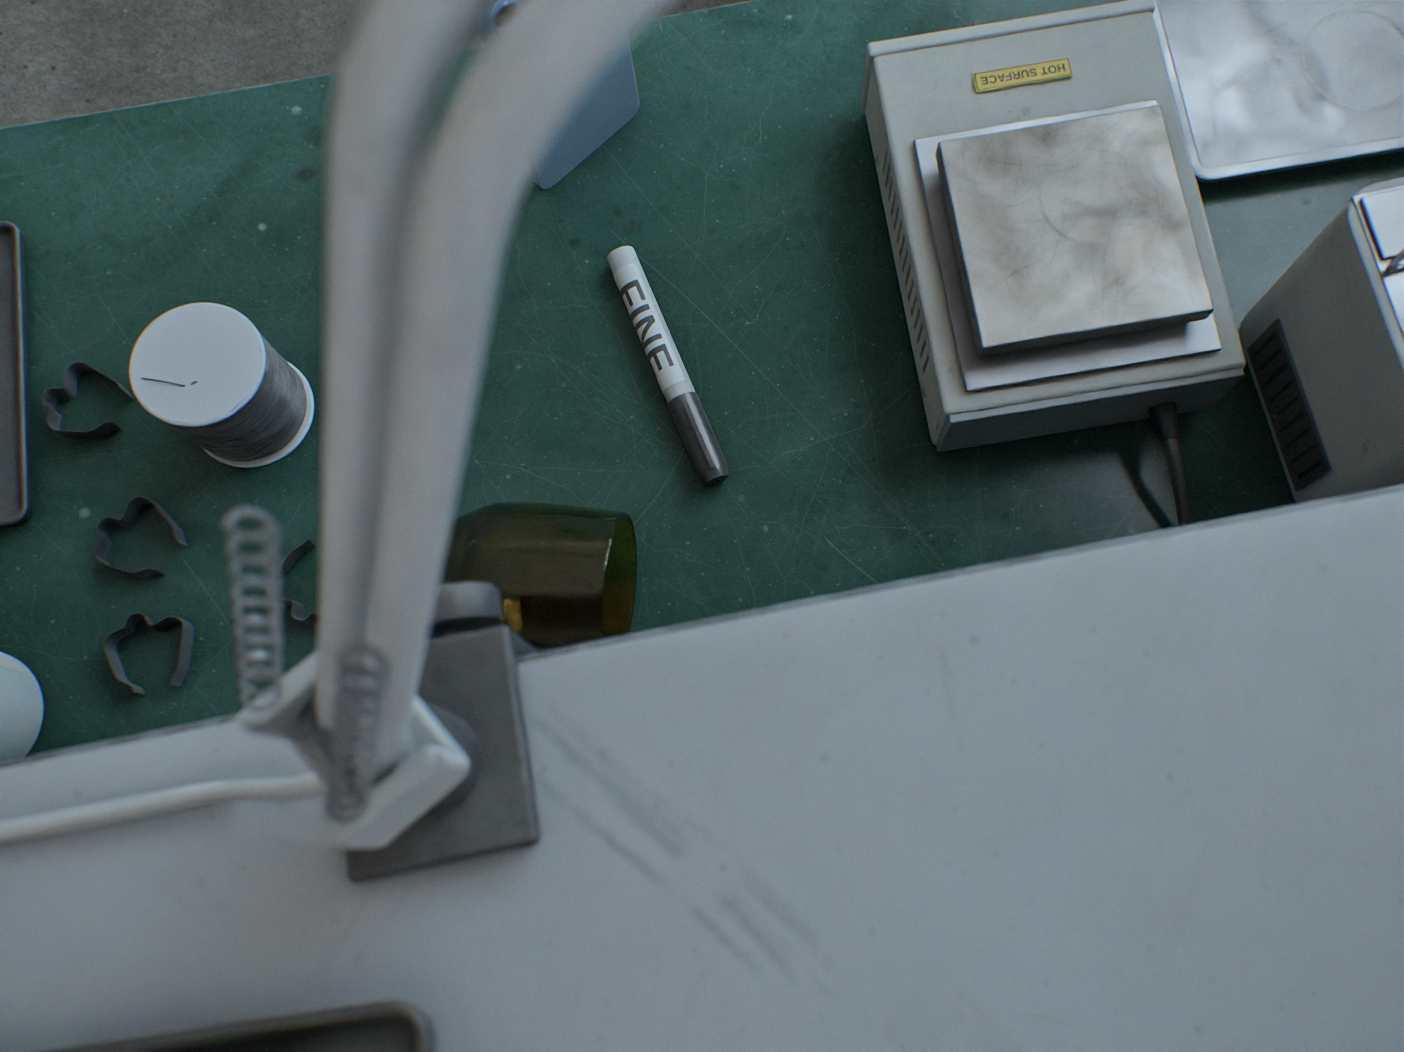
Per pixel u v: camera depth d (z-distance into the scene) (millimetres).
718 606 660
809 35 744
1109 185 625
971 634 313
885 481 676
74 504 679
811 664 311
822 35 744
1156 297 610
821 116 731
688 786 304
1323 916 296
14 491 678
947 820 302
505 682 304
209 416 617
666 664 312
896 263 691
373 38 111
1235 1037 289
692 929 296
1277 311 633
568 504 675
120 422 690
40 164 729
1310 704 308
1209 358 627
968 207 623
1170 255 615
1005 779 304
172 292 709
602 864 300
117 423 690
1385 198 554
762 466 679
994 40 673
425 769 234
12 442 685
